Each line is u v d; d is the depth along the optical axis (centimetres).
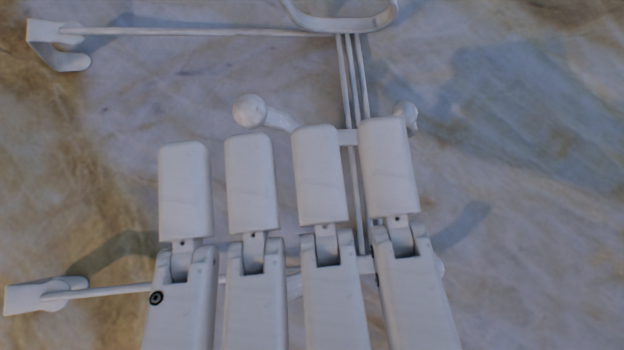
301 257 8.5
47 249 26.0
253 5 28.7
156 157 26.8
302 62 27.5
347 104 25.3
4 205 26.9
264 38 28.1
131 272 25.4
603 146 24.9
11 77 28.8
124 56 28.5
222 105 27.3
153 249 25.6
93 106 27.9
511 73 26.3
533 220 24.3
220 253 25.2
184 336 7.6
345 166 25.8
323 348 7.2
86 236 26.0
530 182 24.8
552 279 23.6
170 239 8.8
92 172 26.9
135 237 25.8
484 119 25.8
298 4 28.4
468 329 23.3
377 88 26.7
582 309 23.1
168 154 9.3
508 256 24.0
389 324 7.6
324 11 28.2
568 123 25.4
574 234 24.0
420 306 7.5
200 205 9.1
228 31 25.6
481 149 25.4
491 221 24.5
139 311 24.8
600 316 23.0
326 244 8.7
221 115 27.1
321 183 8.9
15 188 27.1
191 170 9.2
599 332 22.8
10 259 26.1
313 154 9.1
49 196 26.8
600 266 23.5
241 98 17.1
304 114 26.7
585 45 26.4
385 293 7.9
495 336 23.2
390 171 8.9
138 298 25.0
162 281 8.4
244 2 28.8
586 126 25.3
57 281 20.9
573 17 26.8
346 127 25.0
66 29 23.9
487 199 24.8
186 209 9.0
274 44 27.9
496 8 27.3
